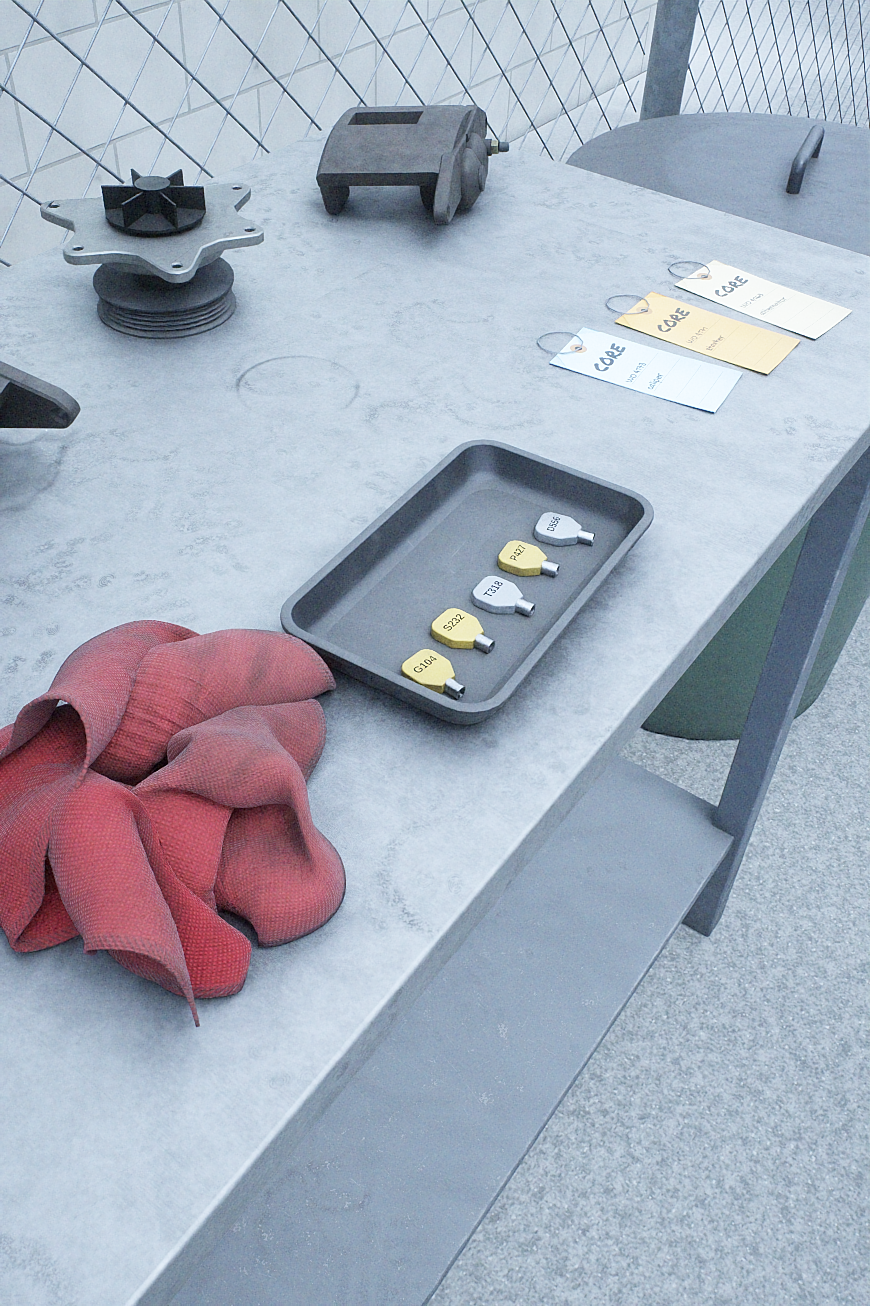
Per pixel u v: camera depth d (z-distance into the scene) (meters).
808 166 1.400
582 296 0.895
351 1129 1.098
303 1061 0.444
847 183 1.371
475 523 0.680
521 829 0.527
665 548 0.677
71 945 0.475
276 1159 0.434
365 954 0.478
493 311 0.872
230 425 0.750
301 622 0.598
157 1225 0.399
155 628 0.553
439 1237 1.032
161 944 0.418
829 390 0.810
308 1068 0.442
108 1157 0.415
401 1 2.746
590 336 0.849
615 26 3.605
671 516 0.699
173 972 0.418
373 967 0.474
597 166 1.430
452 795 0.539
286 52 2.513
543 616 0.624
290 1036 0.451
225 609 0.624
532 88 3.370
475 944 1.246
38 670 0.586
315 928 0.480
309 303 0.869
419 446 0.741
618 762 1.438
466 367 0.813
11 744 0.465
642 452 0.747
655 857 1.337
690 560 0.670
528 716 0.577
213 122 2.428
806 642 1.148
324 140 1.097
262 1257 1.014
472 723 0.562
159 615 0.619
